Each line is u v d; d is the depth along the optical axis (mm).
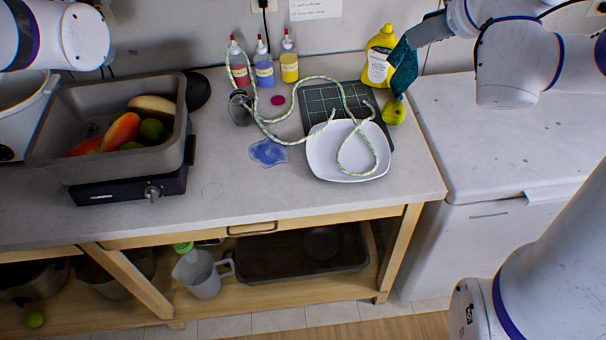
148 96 893
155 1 1038
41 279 1407
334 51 1236
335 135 976
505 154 988
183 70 1185
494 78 610
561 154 980
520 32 594
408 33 815
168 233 940
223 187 898
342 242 1535
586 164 955
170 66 1207
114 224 845
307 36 1181
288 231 1646
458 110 1101
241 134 1007
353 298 1453
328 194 872
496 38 611
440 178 887
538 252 391
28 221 860
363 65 1175
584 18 1241
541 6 580
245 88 1129
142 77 893
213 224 856
